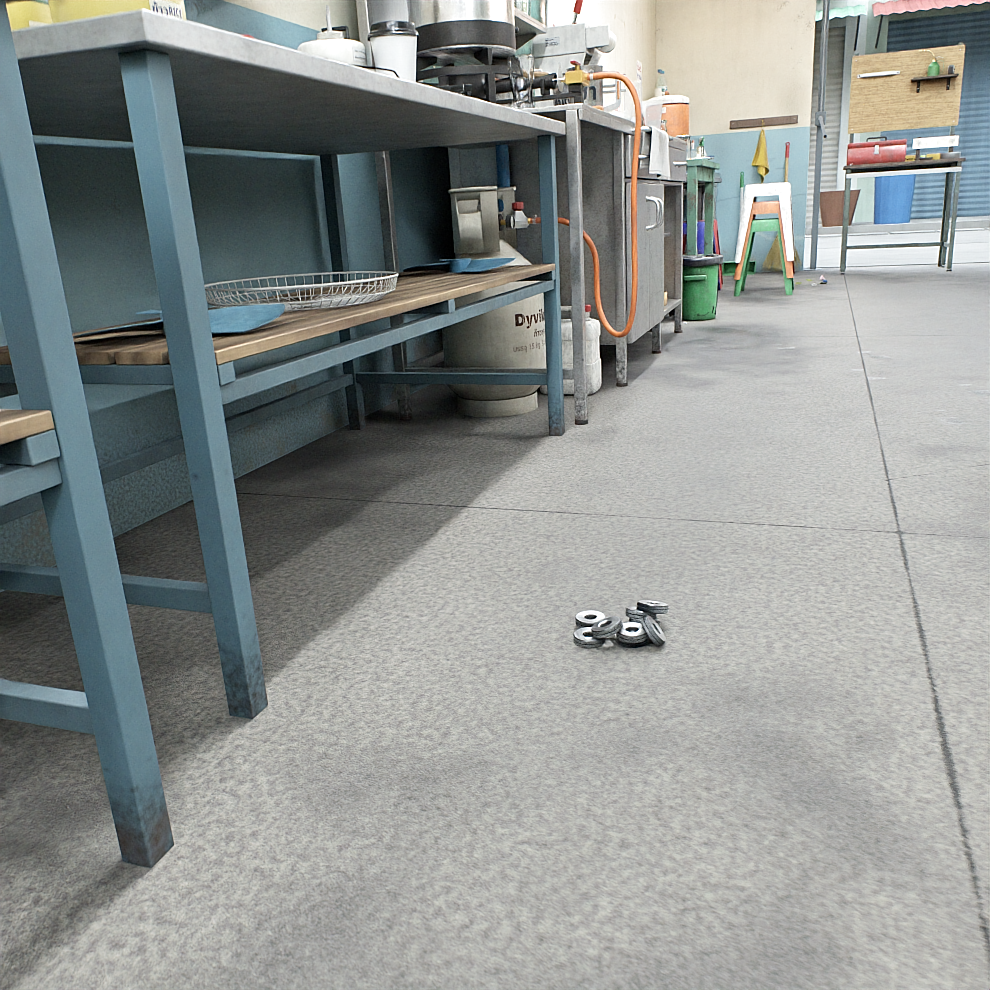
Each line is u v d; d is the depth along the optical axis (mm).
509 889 815
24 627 1425
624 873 826
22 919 813
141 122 914
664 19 7028
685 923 765
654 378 3152
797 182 7067
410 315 3092
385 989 717
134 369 1061
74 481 752
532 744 1034
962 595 1346
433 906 800
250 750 1054
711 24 6930
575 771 980
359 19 2399
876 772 948
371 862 859
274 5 2252
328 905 808
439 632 1325
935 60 6407
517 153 2932
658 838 869
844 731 1024
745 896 790
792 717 1057
